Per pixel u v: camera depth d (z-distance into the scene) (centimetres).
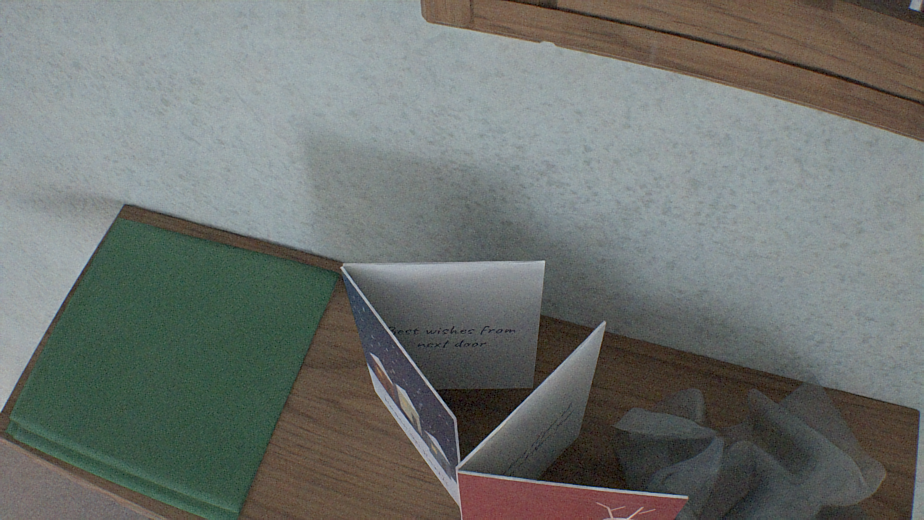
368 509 49.7
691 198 42.8
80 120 56.7
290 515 49.6
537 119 42.0
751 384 53.4
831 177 37.7
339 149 49.6
